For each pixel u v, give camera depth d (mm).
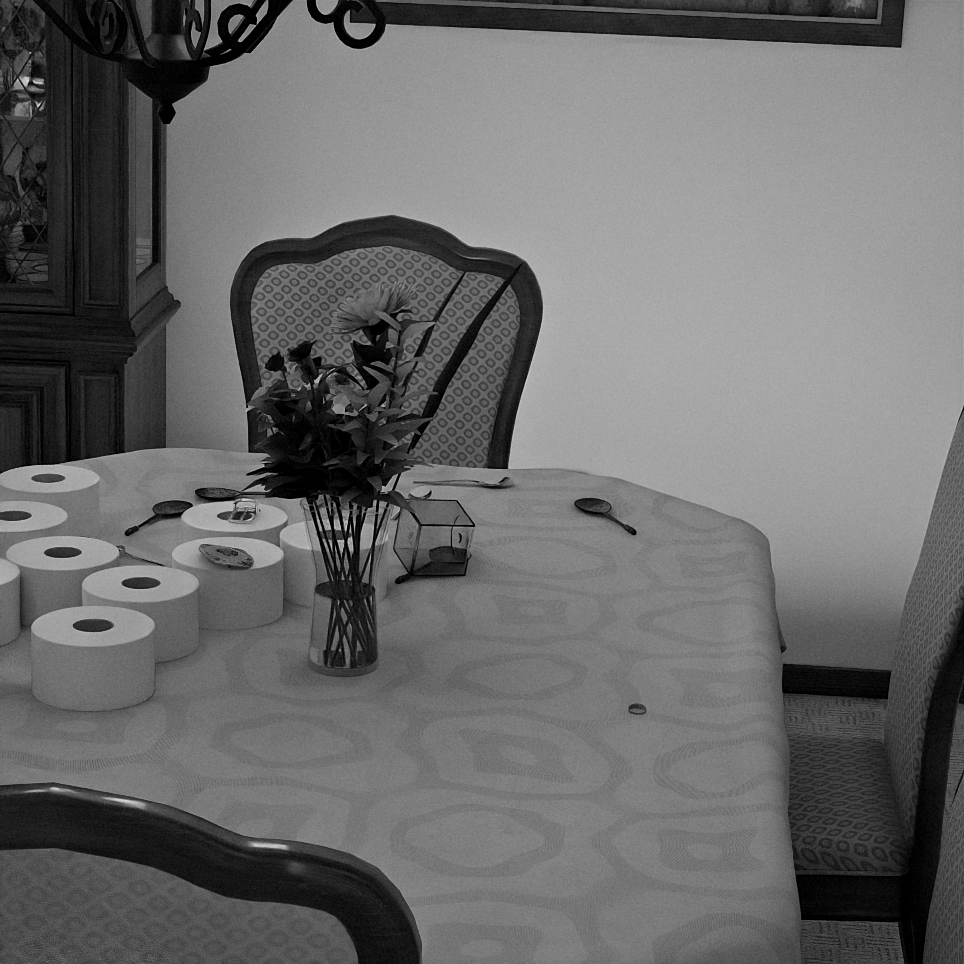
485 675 2870
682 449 4944
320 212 4873
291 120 4827
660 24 4693
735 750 2665
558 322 4894
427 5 4720
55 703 2717
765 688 2840
